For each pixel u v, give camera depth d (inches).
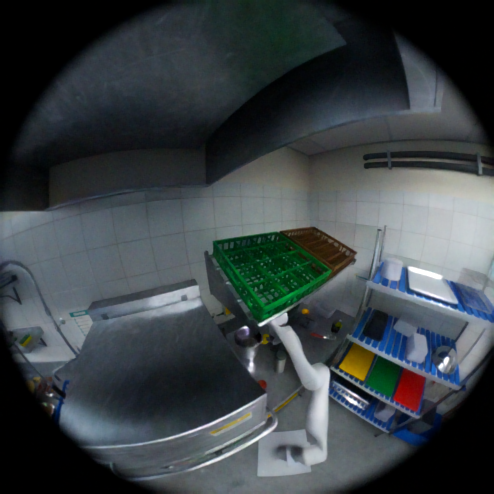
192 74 5.25
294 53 3.45
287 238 38.24
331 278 30.25
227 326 42.19
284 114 9.66
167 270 29.78
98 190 17.49
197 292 30.76
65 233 14.21
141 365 12.29
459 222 11.98
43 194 8.20
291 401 38.49
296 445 11.91
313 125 7.98
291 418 30.90
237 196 36.20
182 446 5.73
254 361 32.41
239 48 3.36
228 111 11.46
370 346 23.16
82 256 17.46
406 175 22.72
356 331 28.95
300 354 17.15
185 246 31.32
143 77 3.97
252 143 14.40
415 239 24.39
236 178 34.85
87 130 6.43
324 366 15.43
